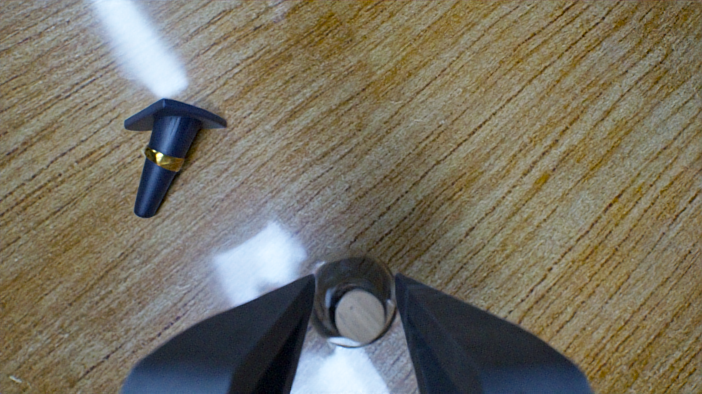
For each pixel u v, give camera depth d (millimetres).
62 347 197
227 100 223
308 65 230
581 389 64
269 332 87
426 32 239
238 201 215
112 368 198
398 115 229
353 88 230
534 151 232
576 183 231
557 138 234
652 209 232
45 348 197
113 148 215
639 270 225
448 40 239
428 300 106
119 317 202
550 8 248
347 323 112
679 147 239
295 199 217
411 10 241
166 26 228
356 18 237
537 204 227
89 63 221
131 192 212
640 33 250
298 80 228
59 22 223
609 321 220
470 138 230
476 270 219
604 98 241
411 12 240
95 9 226
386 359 208
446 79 235
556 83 240
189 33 228
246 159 219
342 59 232
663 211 232
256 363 79
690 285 226
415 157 226
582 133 236
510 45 242
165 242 209
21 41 220
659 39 250
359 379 205
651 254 227
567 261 223
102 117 217
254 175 218
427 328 98
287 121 224
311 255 213
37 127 213
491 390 64
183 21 229
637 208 231
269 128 223
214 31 229
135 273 205
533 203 227
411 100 231
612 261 225
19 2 223
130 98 220
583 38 246
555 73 241
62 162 211
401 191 222
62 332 198
